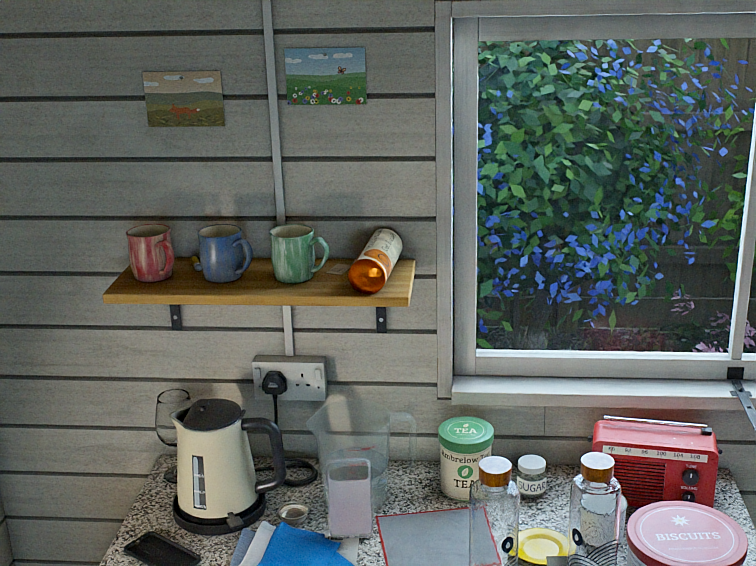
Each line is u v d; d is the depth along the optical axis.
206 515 1.932
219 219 2.011
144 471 2.244
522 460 2.021
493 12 1.814
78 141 1.975
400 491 2.058
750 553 1.841
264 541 1.880
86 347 2.142
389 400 2.123
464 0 1.811
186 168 1.975
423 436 2.149
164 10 1.866
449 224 1.968
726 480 2.063
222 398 2.158
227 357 2.120
